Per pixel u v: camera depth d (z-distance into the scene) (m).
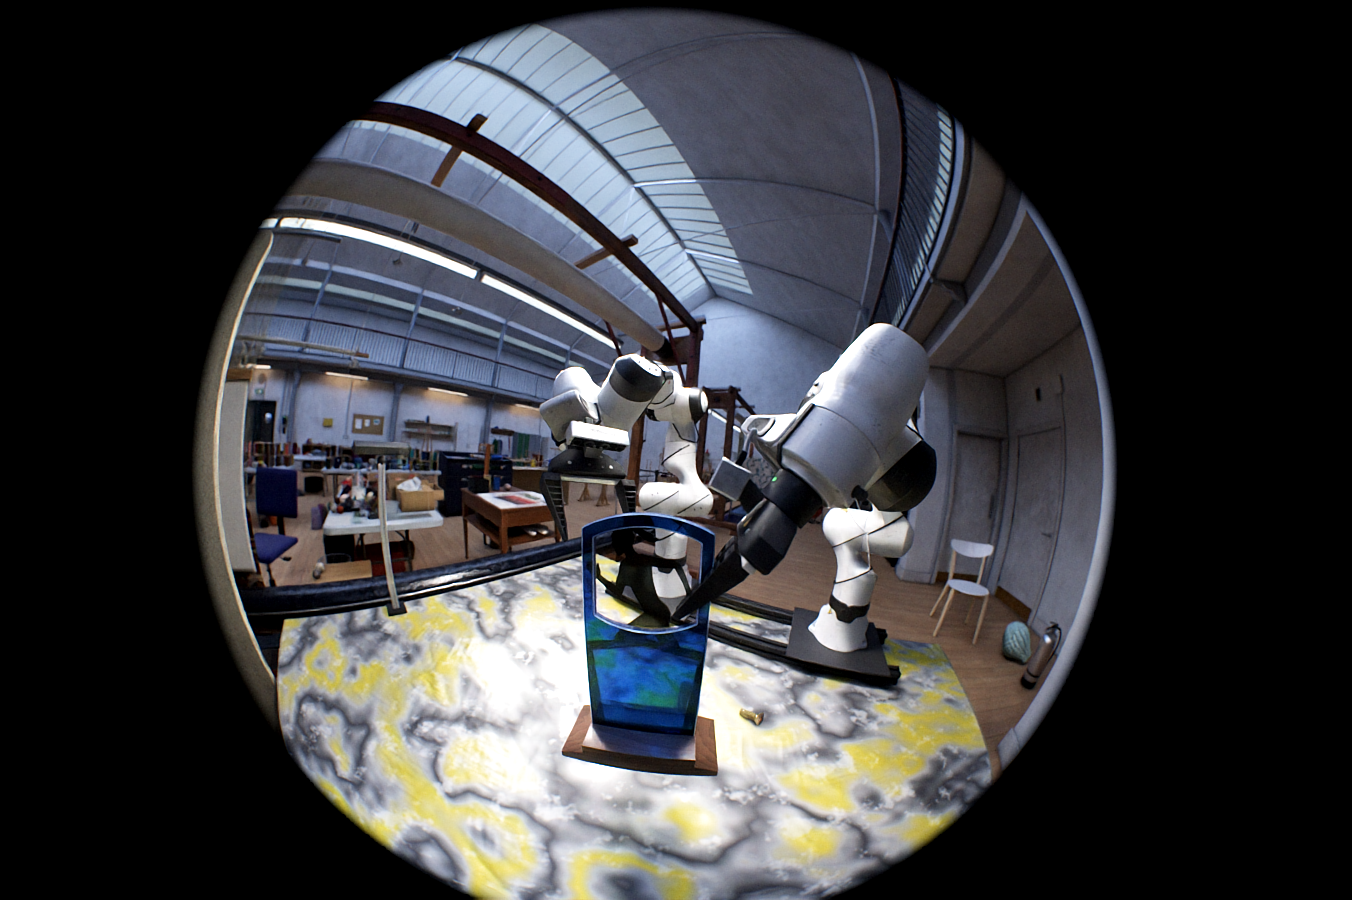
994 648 0.748
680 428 0.882
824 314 7.434
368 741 0.133
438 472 3.244
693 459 0.886
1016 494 1.376
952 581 1.355
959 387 2.013
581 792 0.218
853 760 0.229
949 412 2.130
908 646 0.516
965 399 1.973
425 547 2.287
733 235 6.277
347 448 4.759
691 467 0.870
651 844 0.137
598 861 0.099
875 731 0.277
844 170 2.143
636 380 0.435
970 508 1.996
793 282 6.897
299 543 1.232
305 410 3.646
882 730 0.271
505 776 0.210
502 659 0.484
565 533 0.304
